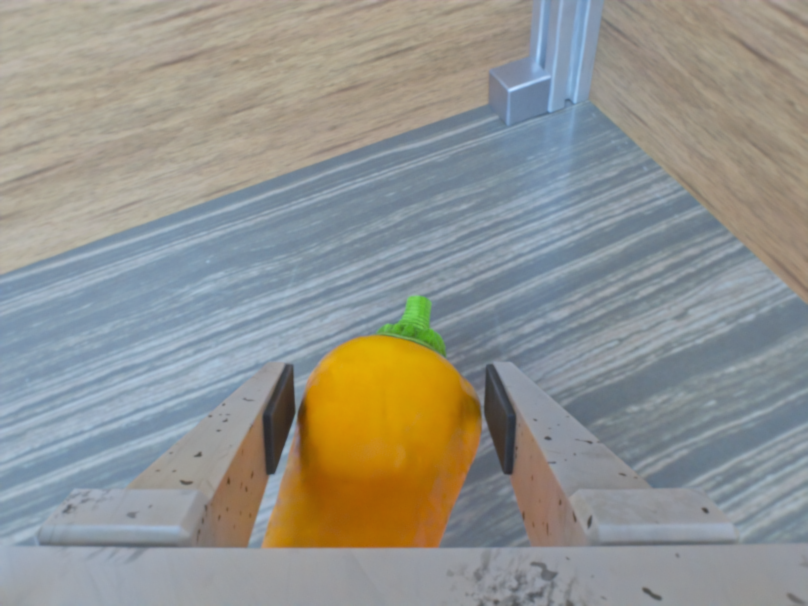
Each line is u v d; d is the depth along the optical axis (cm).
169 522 8.3
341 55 45.8
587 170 48.2
